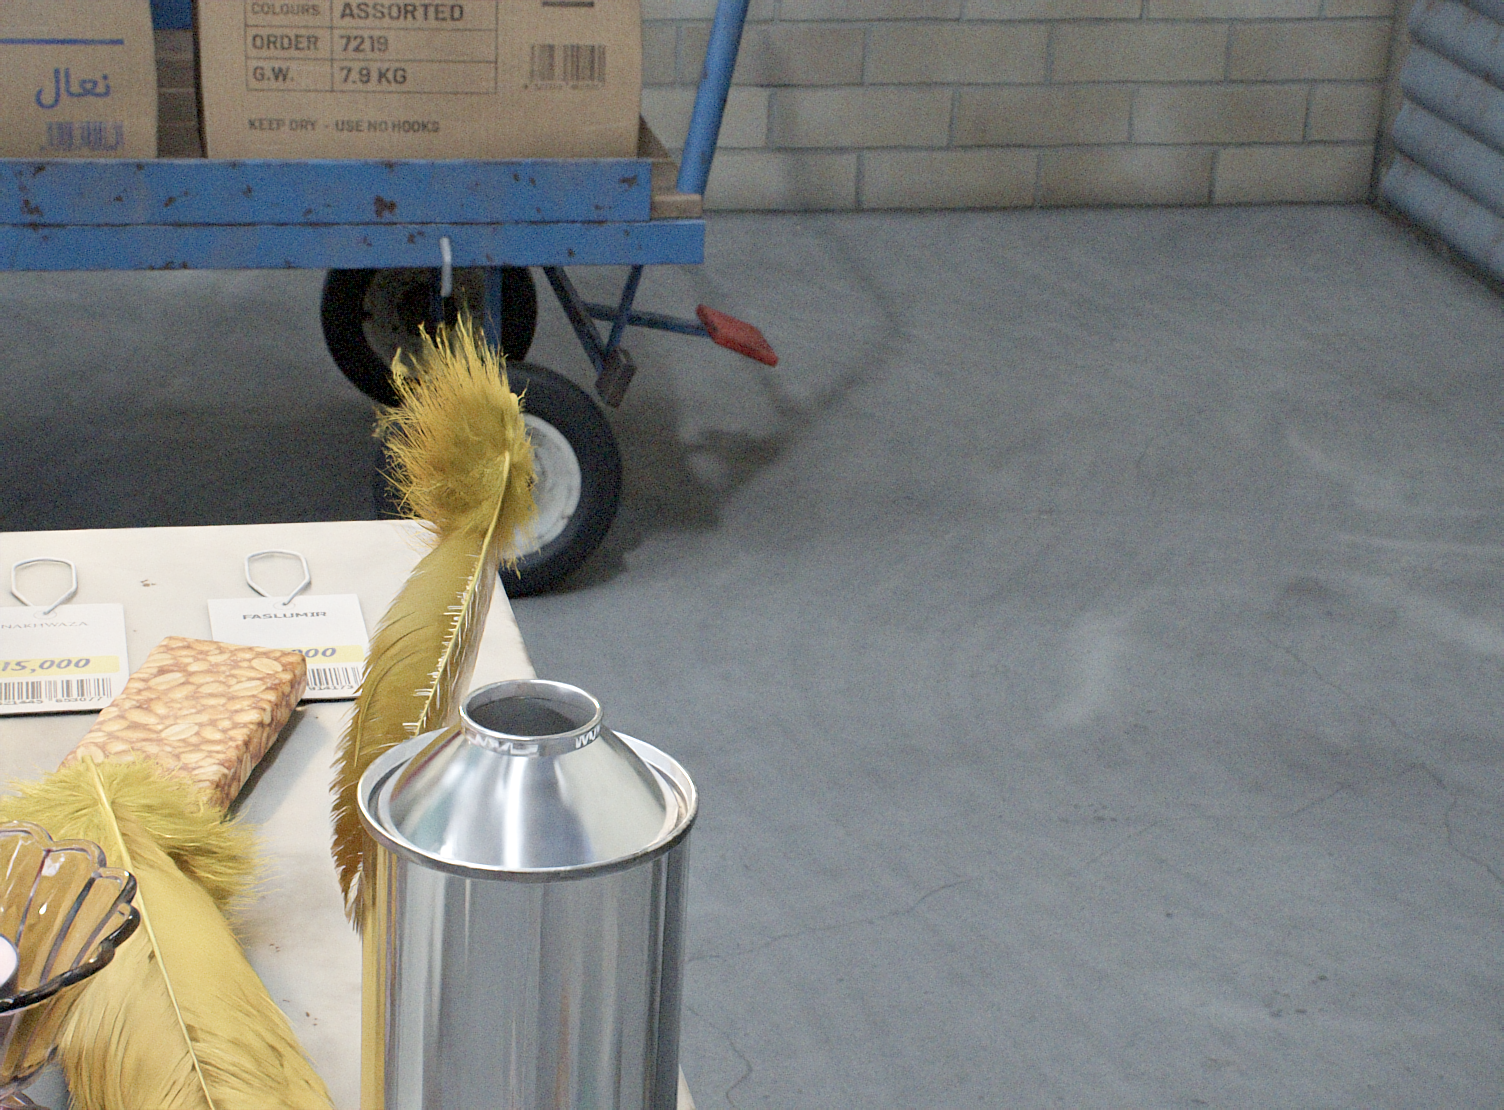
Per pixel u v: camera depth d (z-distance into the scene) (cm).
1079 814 254.6
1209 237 414.8
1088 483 326.3
